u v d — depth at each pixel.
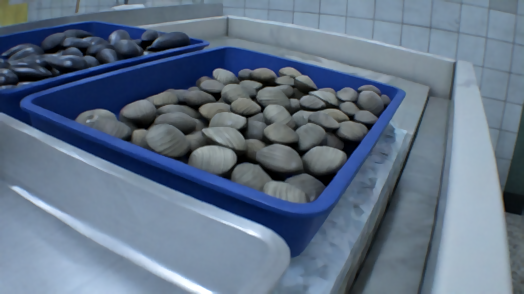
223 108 0.419
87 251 0.246
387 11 2.067
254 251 0.213
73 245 0.249
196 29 1.121
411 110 0.797
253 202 0.245
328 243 0.312
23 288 0.205
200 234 0.226
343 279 0.321
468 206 0.279
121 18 0.872
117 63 0.479
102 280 0.226
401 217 0.466
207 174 0.262
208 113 0.412
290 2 2.289
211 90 0.500
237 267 0.220
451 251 0.228
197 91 0.448
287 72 0.581
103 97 0.429
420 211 0.479
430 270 0.265
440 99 1.020
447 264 0.216
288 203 0.243
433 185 0.546
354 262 0.345
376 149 0.489
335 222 0.340
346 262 0.314
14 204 0.275
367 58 1.100
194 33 1.117
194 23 1.107
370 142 0.349
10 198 0.281
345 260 0.311
